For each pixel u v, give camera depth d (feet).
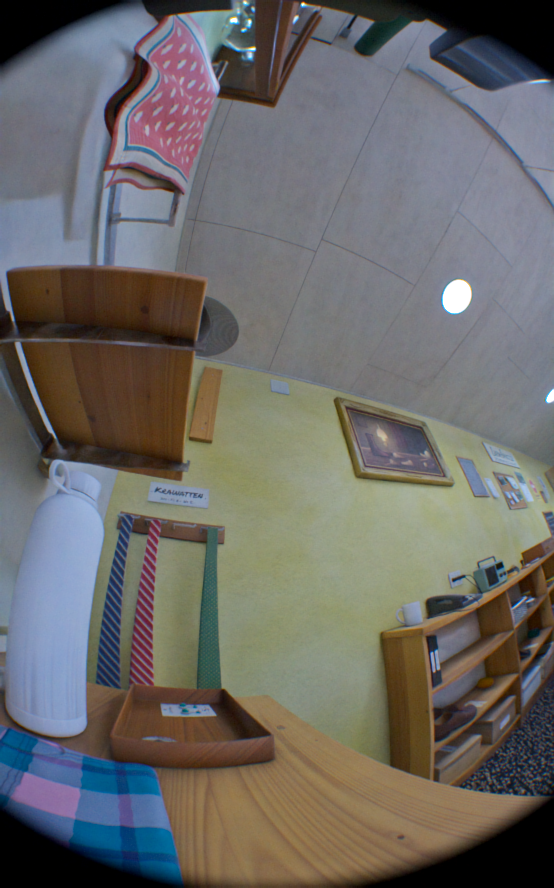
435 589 3.196
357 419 5.316
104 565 2.237
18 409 0.860
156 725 0.457
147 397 1.026
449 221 2.729
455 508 4.600
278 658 2.151
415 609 2.475
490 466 6.504
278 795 0.168
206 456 3.624
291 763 0.304
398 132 1.647
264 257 3.571
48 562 0.503
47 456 1.111
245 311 4.342
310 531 3.354
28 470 1.086
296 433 4.502
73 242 0.943
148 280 0.651
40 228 0.626
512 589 3.484
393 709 1.737
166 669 1.754
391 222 2.972
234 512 3.210
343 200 2.771
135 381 0.954
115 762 0.175
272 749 0.352
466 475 5.502
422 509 4.269
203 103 0.477
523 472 7.610
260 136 1.948
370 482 4.298
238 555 2.857
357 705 1.845
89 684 0.662
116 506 2.719
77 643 0.446
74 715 0.277
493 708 1.320
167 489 3.095
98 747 0.227
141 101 0.210
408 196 2.547
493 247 2.860
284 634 2.361
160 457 1.365
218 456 3.690
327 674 2.106
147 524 2.667
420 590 3.134
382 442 5.094
